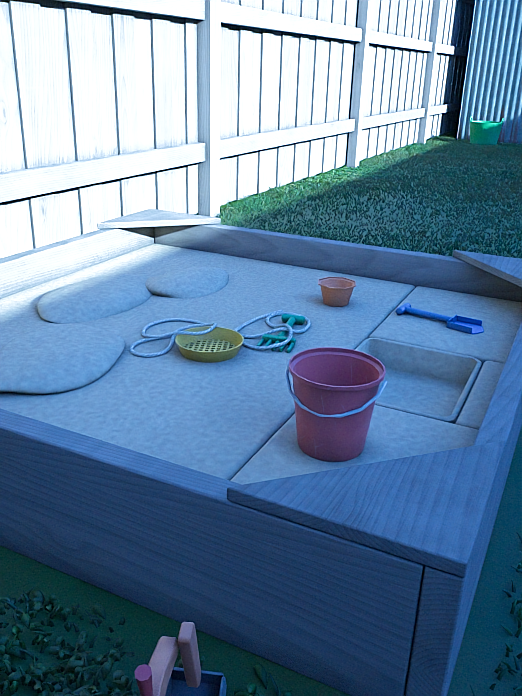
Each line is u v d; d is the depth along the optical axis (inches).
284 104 165.49
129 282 74.23
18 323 65.04
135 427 47.11
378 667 32.67
